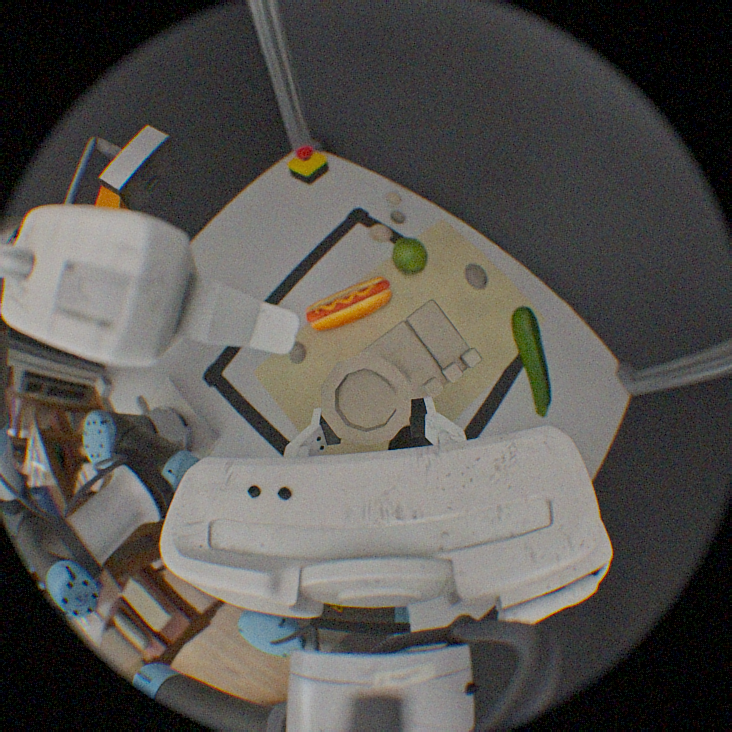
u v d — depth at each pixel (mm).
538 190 336
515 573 69
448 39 167
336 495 111
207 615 772
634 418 400
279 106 448
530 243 450
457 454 119
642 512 241
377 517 100
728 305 117
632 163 158
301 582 78
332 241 543
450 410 471
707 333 191
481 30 124
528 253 476
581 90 125
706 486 124
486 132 305
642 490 272
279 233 555
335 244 541
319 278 529
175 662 923
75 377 410
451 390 477
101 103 122
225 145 439
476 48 162
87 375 446
